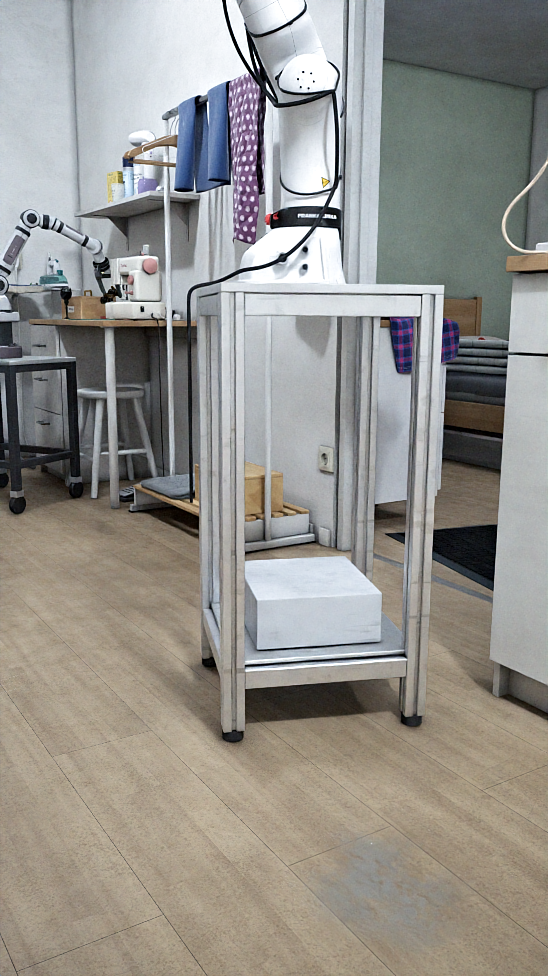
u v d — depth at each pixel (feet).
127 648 6.573
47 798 4.525
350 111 8.440
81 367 12.692
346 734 5.238
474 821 4.341
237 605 4.954
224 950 3.447
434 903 3.731
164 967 3.356
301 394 9.704
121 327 12.909
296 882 3.865
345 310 4.731
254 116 8.655
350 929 3.570
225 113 9.095
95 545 9.515
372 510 6.220
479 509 11.415
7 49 14.100
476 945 3.483
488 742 5.150
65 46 14.571
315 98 4.677
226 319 4.611
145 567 8.693
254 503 9.434
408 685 5.274
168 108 11.806
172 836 4.201
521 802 4.513
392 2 14.739
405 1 14.689
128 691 5.820
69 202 15.070
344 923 3.605
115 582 8.198
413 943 3.492
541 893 3.800
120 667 6.217
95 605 7.544
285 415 10.040
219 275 11.055
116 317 11.662
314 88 4.675
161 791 4.598
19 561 8.879
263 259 5.041
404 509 11.389
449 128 19.207
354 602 5.319
